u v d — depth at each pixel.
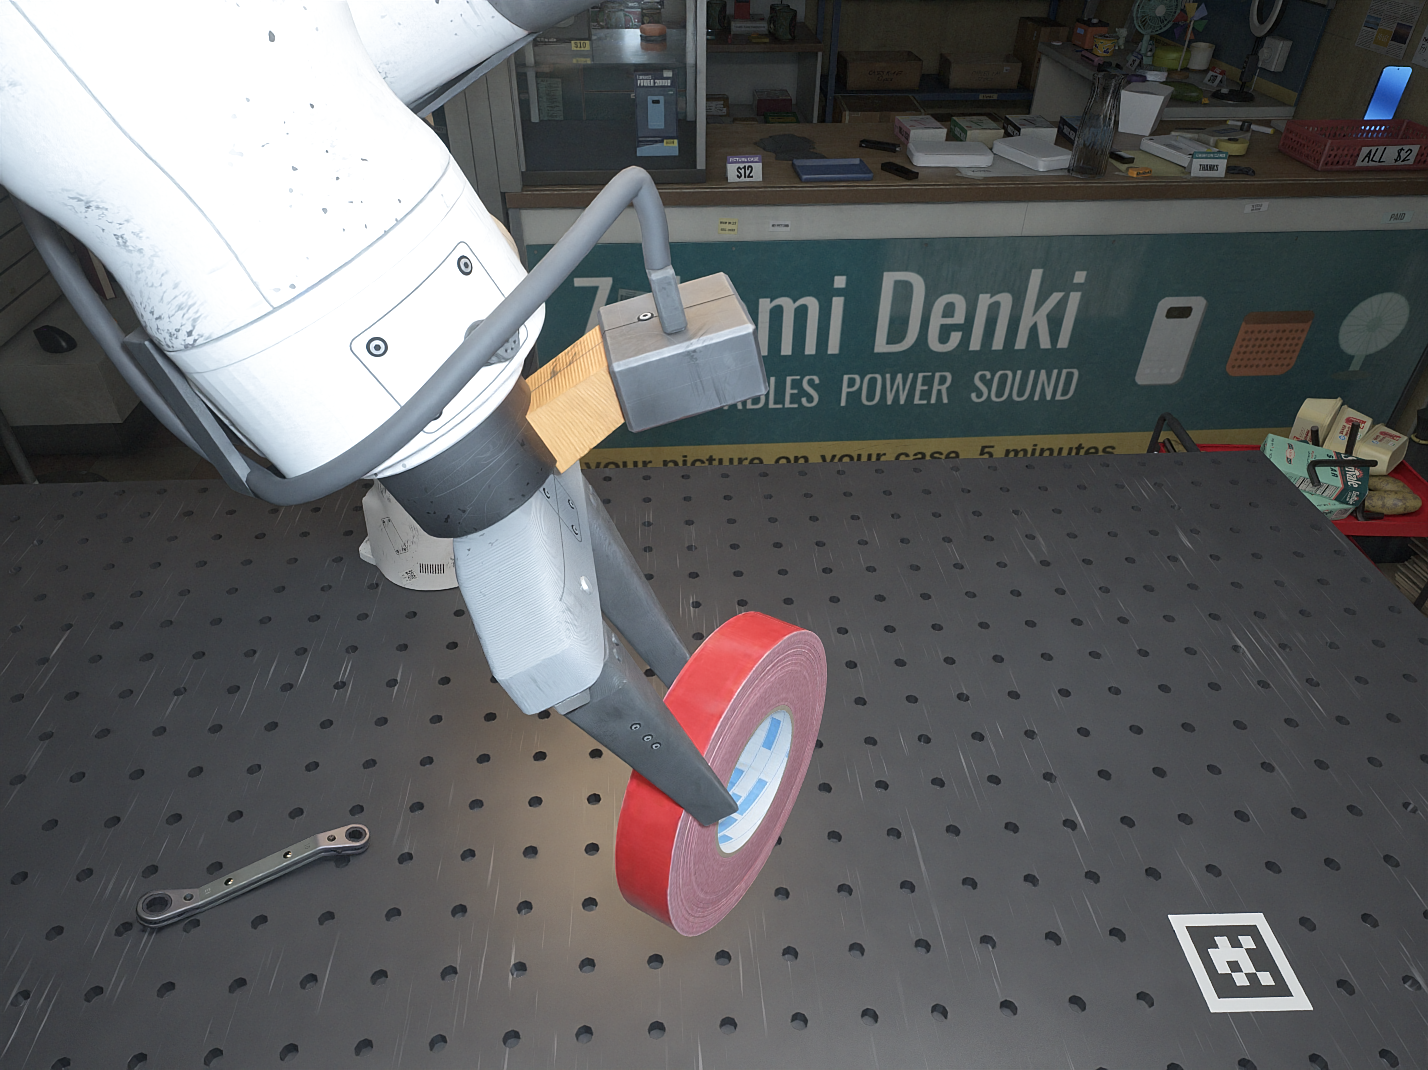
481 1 0.264
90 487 1.199
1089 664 0.965
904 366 2.308
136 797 0.824
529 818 0.811
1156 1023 0.677
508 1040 0.675
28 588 1.043
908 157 2.204
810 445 2.426
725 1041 0.665
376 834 0.796
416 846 0.788
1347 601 1.047
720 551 1.107
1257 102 2.921
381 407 0.227
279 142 0.198
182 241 0.201
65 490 1.193
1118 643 0.990
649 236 0.250
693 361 0.260
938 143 2.197
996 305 2.228
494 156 1.928
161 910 0.740
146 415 2.984
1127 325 2.285
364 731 0.885
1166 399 2.421
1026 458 1.274
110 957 0.709
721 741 0.368
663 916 0.380
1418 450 2.152
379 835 0.796
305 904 0.745
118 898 0.747
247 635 0.987
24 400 2.725
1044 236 2.134
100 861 0.773
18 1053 0.654
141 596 1.034
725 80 4.578
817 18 4.436
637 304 0.285
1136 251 2.172
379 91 0.221
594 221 0.234
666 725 0.307
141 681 0.933
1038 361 2.327
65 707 0.905
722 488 1.211
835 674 0.950
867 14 4.464
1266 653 0.980
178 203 0.196
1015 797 0.833
